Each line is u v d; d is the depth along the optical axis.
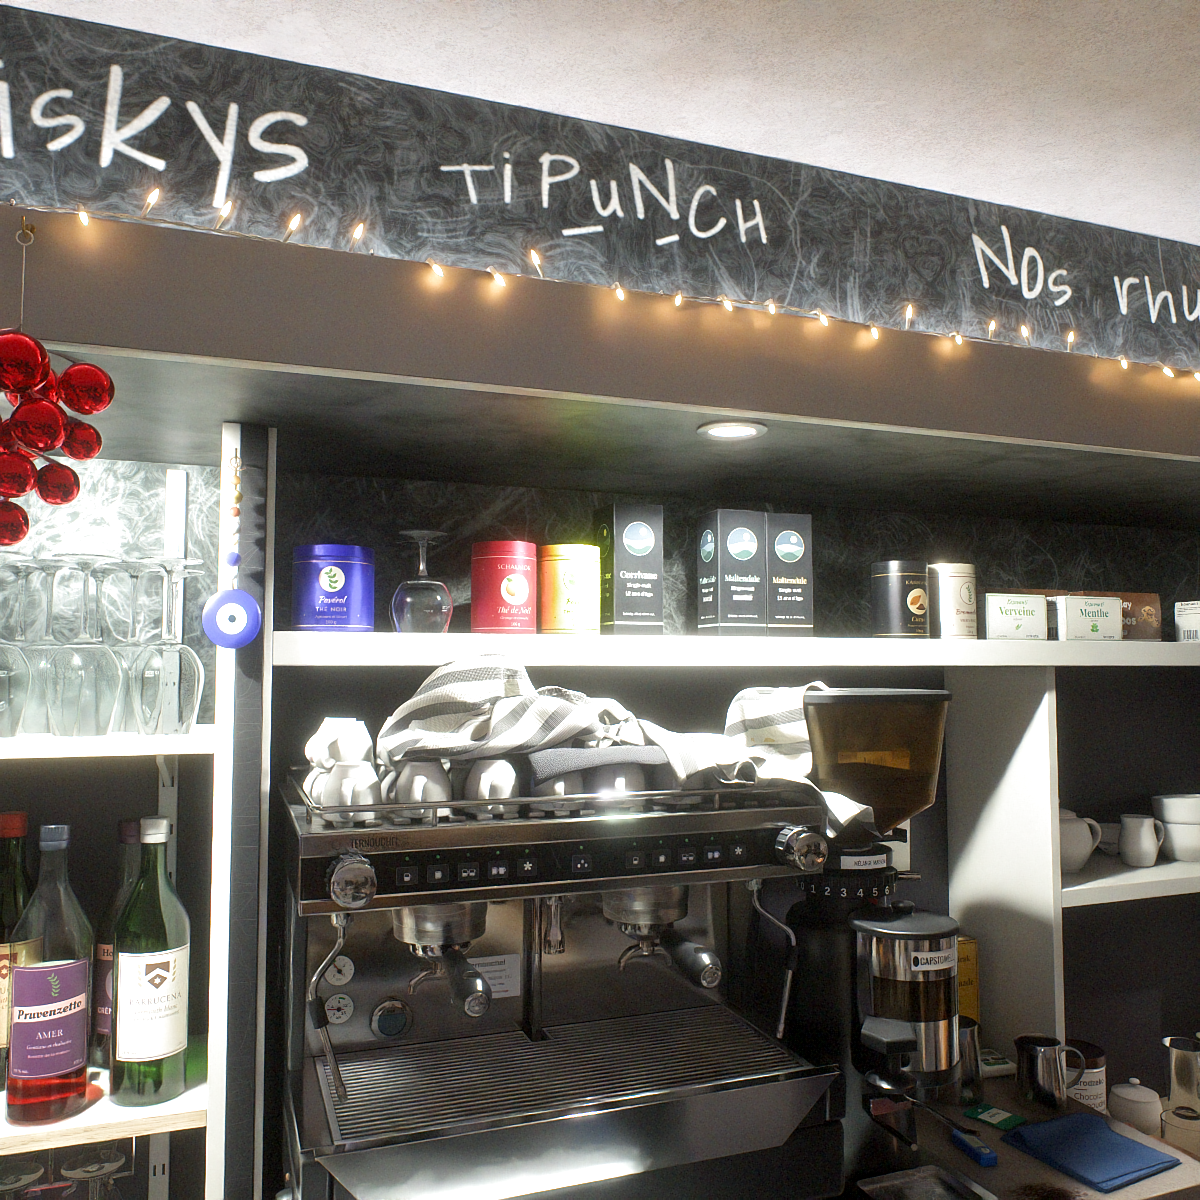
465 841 1.018
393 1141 0.936
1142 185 1.264
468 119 1.065
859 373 1.130
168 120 0.960
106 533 1.364
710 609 1.439
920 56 0.998
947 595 1.580
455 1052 1.162
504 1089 1.054
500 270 1.068
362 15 0.934
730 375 1.072
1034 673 1.630
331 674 1.457
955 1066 1.145
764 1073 1.095
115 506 1.370
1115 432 1.260
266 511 1.176
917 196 1.268
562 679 1.579
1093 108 1.089
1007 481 1.537
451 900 1.009
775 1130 1.066
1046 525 1.943
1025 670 1.649
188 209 0.961
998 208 1.313
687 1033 1.222
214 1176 1.107
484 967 1.216
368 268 0.943
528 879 1.041
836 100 1.076
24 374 0.785
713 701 1.669
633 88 1.054
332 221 1.008
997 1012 1.689
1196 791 2.038
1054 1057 1.467
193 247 0.889
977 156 1.193
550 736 1.124
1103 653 1.611
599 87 1.052
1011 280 1.313
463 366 0.969
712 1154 1.039
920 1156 1.265
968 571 1.586
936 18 0.939
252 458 1.166
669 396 1.045
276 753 1.423
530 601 1.313
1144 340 1.391
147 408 1.103
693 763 1.125
